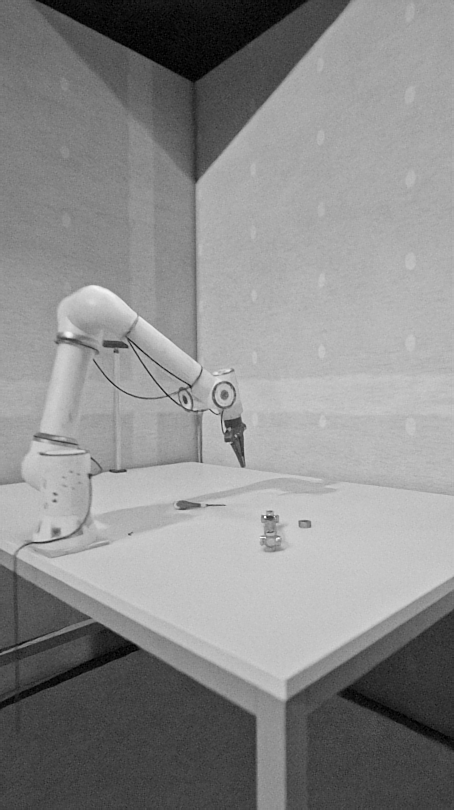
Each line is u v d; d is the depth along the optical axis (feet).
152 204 8.628
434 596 3.055
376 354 6.654
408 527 4.435
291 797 2.169
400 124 6.337
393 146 6.412
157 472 7.823
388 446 6.559
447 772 5.503
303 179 7.458
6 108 6.997
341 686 2.427
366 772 5.515
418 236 6.200
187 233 9.141
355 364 6.889
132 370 8.396
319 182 7.251
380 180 6.554
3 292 6.995
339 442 7.106
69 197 7.626
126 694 7.008
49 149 7.411
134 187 8.386
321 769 5.566
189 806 5.081
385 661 6.662
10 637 7.107
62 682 7.320
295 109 7.536
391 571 3.335
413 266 6.256
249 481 6.912
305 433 7.540
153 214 8.644
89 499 3.916
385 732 6.165
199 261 9.219
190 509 5.231
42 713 6.605
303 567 3.430
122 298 8.255
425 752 5.813
